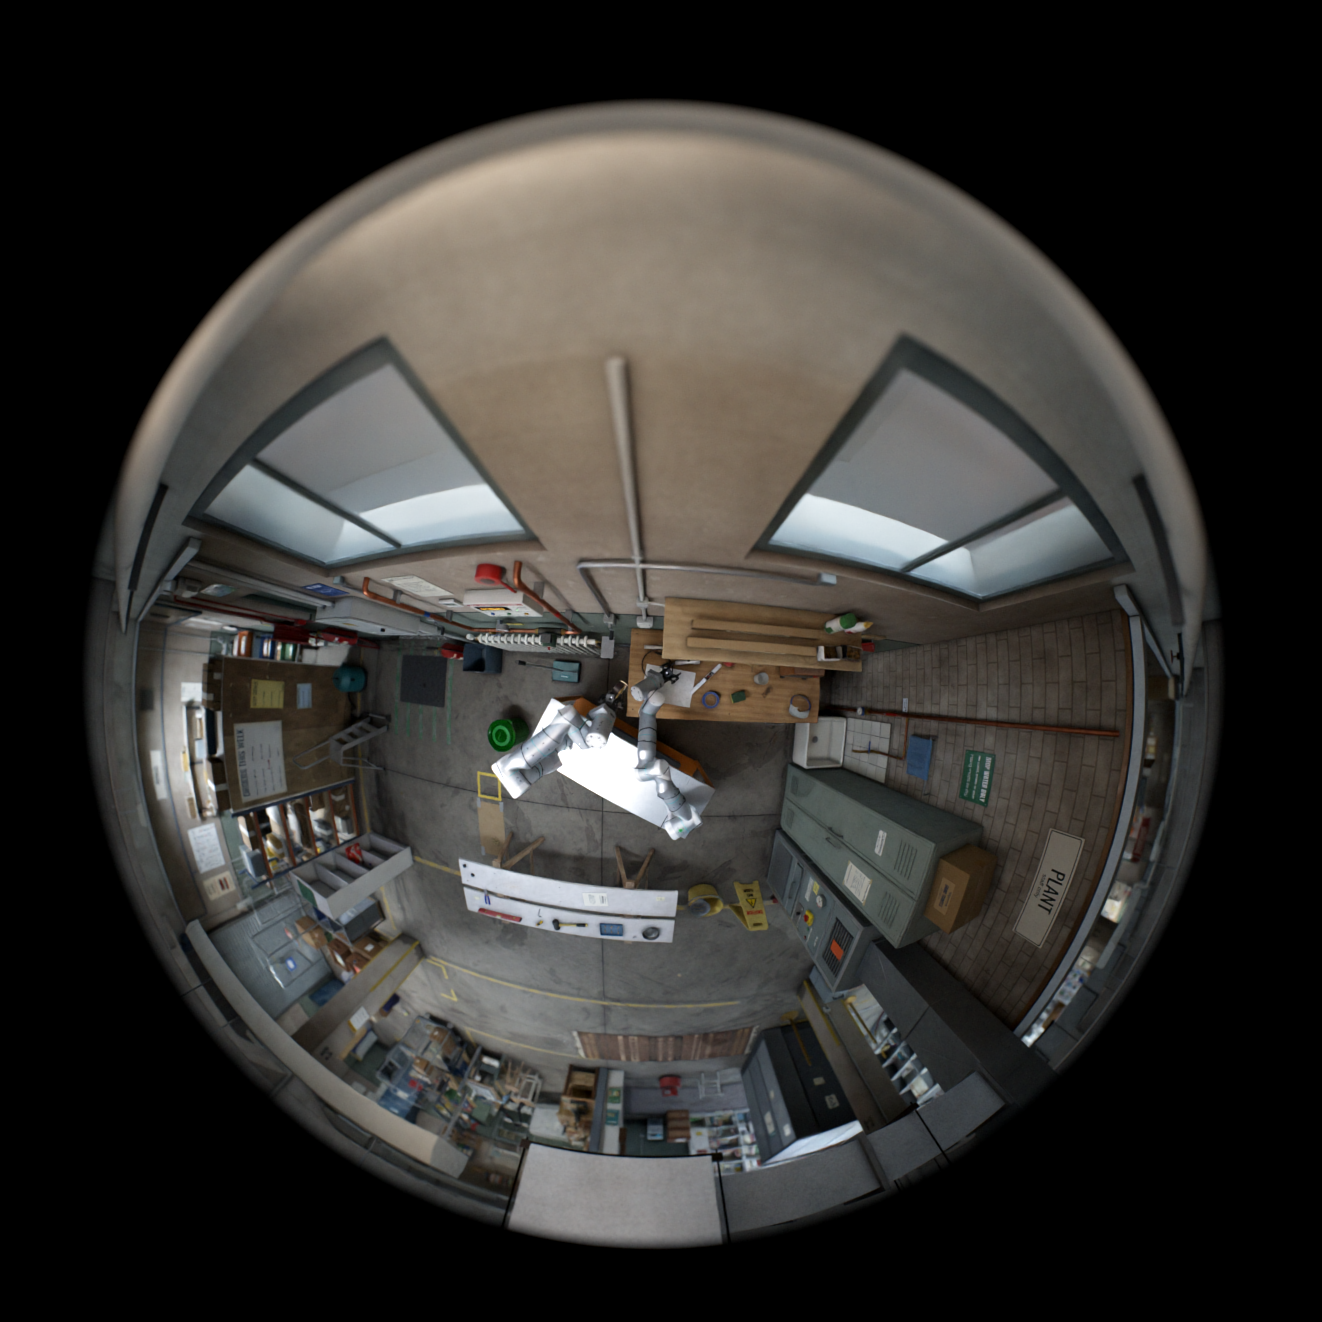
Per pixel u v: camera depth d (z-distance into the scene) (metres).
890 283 0.079
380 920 2.658
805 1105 1.116
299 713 1.978
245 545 0.397
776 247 0.085
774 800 2.804
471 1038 2.521
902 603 0.952
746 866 2.767
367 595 0.917
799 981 2.661
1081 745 0.461
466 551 0.824
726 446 0.390
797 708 1.950
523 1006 2.618
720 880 2.759
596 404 0.316
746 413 0.315
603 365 0.249
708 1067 2.533
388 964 1.997
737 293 0.144
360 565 0.824
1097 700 0.402
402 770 2.794
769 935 2.715
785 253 0.089
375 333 0.117
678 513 0.612
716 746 2.829
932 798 1.370
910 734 1.681
